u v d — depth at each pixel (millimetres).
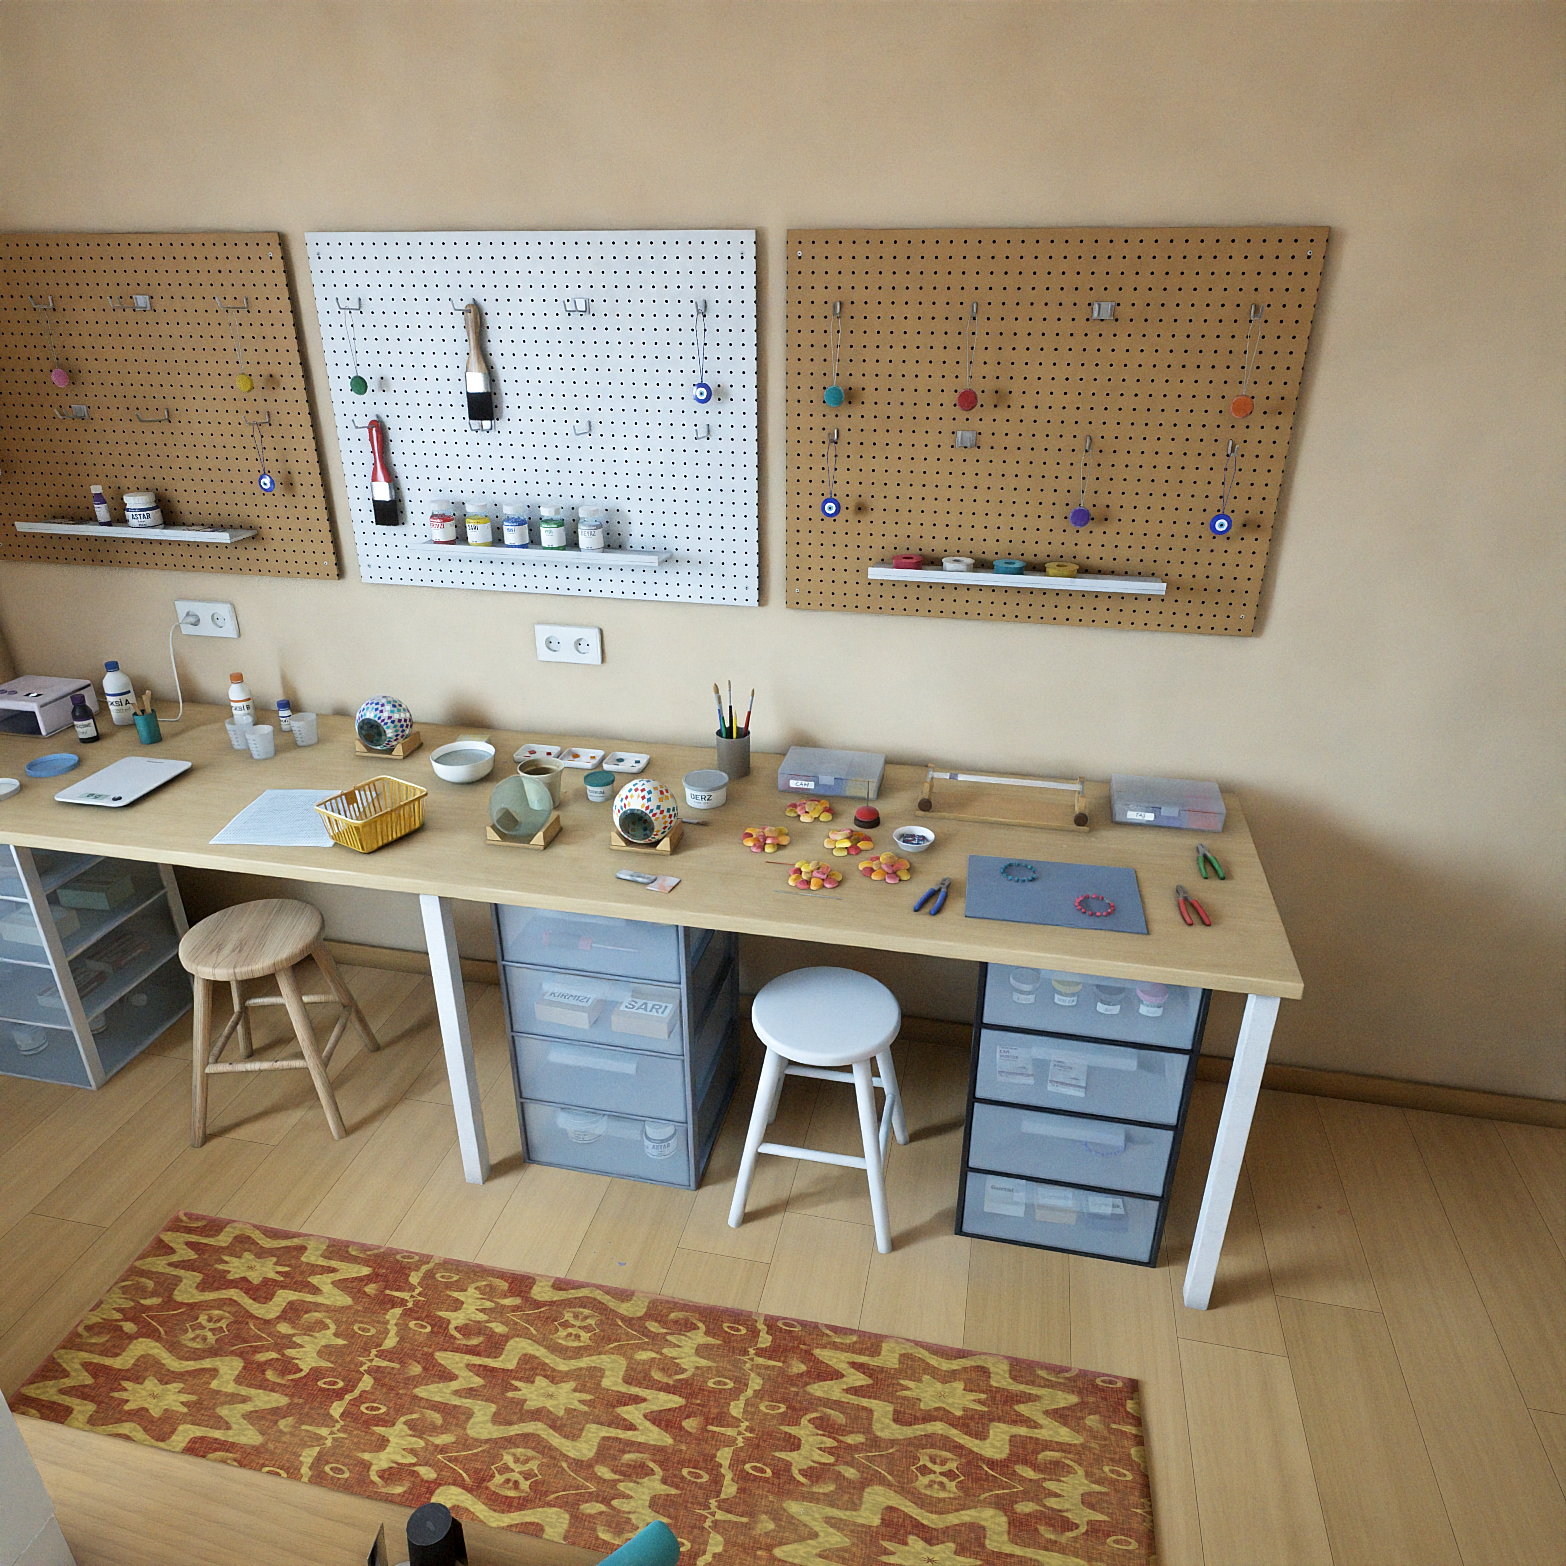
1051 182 1944
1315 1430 1850
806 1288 2107
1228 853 2083
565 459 2322
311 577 2572
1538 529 2010
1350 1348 1991
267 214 2261
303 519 2513
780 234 2072
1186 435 2049
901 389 2121
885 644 2367
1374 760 2249
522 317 2217
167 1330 2018
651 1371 1942
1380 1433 1846
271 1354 1974
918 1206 2290
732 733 2401
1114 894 1940
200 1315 2047
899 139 1966
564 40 2013
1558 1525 1711
